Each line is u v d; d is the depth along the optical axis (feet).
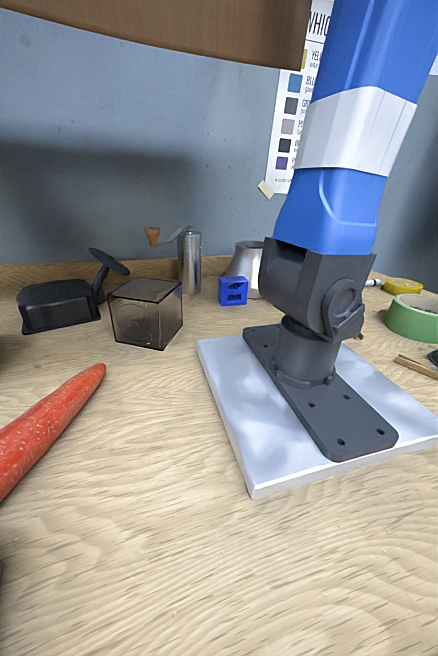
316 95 0.546
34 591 0.491
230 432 0.738
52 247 1.752
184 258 1.600
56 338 1.214
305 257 0.602
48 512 0.592
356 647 0.449
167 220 1.869
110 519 0.580
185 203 1.846
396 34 0.441
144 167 1.672
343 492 0.646
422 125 2.050
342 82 0.489
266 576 0.509
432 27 0.467
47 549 0.538
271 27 0.725
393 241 2.530
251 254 1.606
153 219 1.840
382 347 1.235
